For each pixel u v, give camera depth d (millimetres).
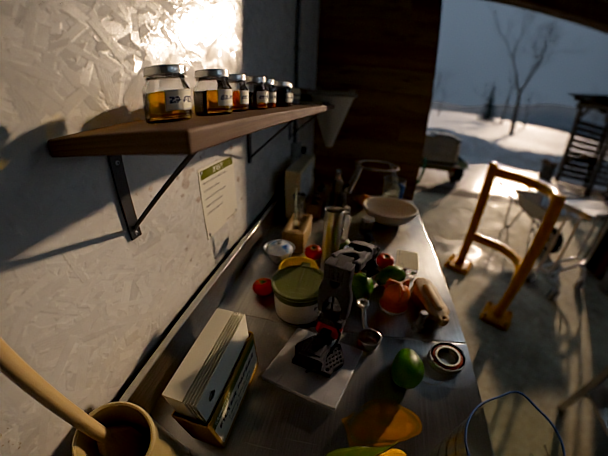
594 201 1706
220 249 757
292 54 1128
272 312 689
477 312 1783
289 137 1311
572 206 1510
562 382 1157
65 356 279
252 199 957
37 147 224
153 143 210
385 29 1520
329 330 531
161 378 450
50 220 257
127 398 358
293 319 629
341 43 1633
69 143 227
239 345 432
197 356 357
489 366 1350
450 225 3122
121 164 354
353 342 604
